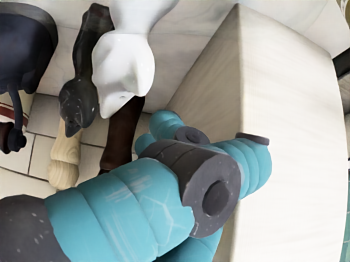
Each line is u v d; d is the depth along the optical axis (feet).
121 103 0.362
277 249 0.368
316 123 0.474
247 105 0.421
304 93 0.484
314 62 0.536
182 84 0.940
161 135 0.296
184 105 0.845
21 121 0.562
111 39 0.302
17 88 0.581
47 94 1.236
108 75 0.307
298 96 0.474
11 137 0.516
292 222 0.391
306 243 0.390
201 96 0.666
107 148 1.002
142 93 0.294
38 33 0.546
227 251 0.356
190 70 0.848
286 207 0.394
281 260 0.364
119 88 0.323
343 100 0.824
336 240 0.419
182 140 0.269
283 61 0.489
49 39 0.624
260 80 0.448
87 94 0.485
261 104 0.432
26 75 0.565
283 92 0.461
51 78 1.027
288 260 0.368
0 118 0.771
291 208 0.397
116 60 0.297
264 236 0.367
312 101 0.488
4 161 1.043
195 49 0.746
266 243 0.365
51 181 0.909
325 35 0.530
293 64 0.499
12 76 0.536
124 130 1.024
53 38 0.644
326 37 0.537
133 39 0.315
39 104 1.190
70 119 0.486
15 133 0.526
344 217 0.443
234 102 0.449
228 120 0.464
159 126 0.300
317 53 0.557
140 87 0.290
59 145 0.947
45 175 1.111
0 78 0.518
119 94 0.339
